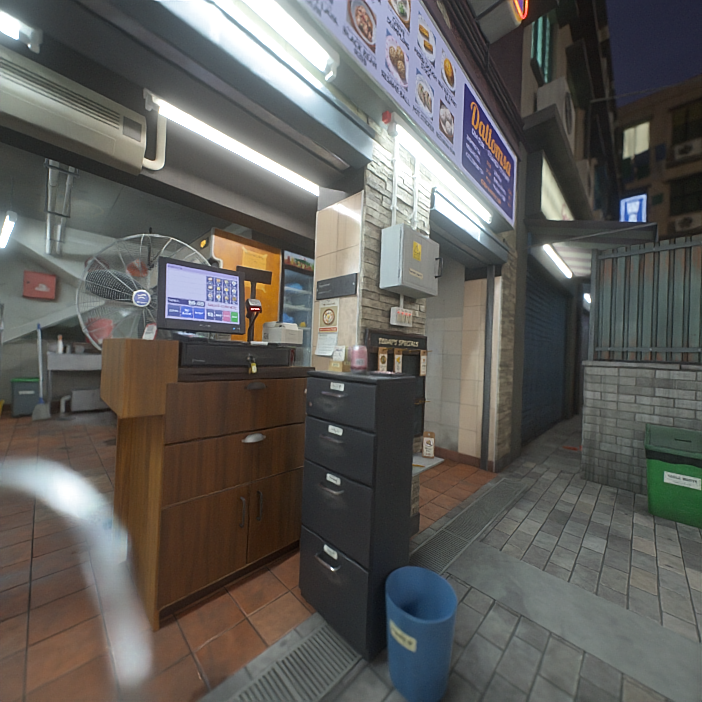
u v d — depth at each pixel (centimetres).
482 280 300.3
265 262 258.3
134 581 136.2
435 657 91.9
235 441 132.2
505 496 237.8
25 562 146.3
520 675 103.1
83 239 395.1
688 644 117.0
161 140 168.7
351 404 111.0
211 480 125.2
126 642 18.2
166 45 92.0
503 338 290.5
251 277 187.6
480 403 297.5
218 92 111.9
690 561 167.2
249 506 137.8
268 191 222.7
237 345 132.6
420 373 172.6
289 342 165.7
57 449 301.2
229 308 152.4
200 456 121.9
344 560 110.8
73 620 116.8
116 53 94.8
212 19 89.3
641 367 252.1
